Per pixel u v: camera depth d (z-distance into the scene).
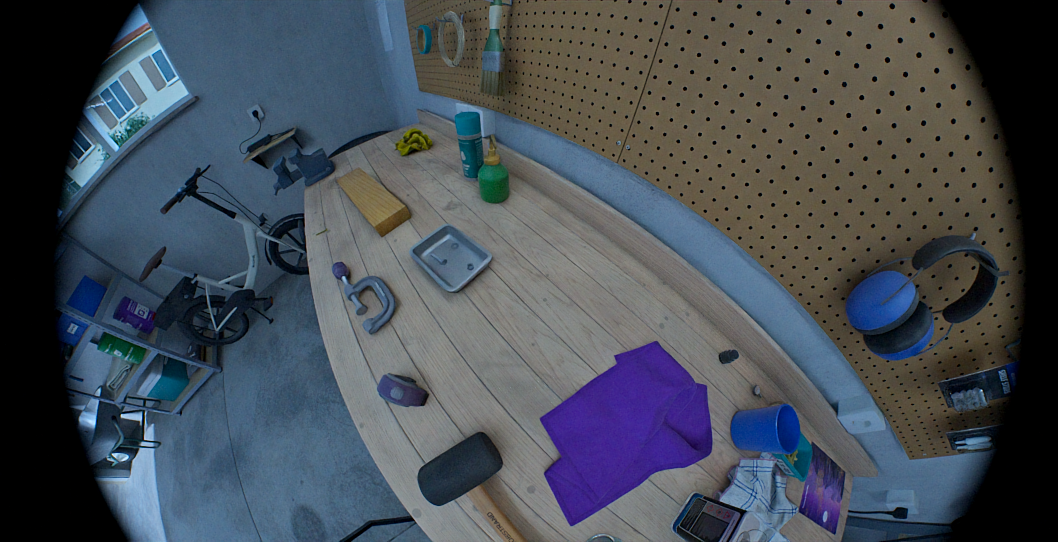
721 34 0.128
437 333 0.317
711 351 0.337
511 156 0.544
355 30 0.648
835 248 0.151
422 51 0.442
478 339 0.319
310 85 0.693
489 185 0.457
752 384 0.299
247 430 0.567
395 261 0.384
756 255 0.258
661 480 0.218
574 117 0.364
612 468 0.222
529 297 0.370
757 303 0.308
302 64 0.571
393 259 0.386
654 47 0.193
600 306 0.372
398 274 0.368
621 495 0.207
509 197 0.524
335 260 0.370
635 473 0.222
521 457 0.234
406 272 0.373
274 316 1.028
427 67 0.565
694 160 0.261
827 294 0.179
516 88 0.405
